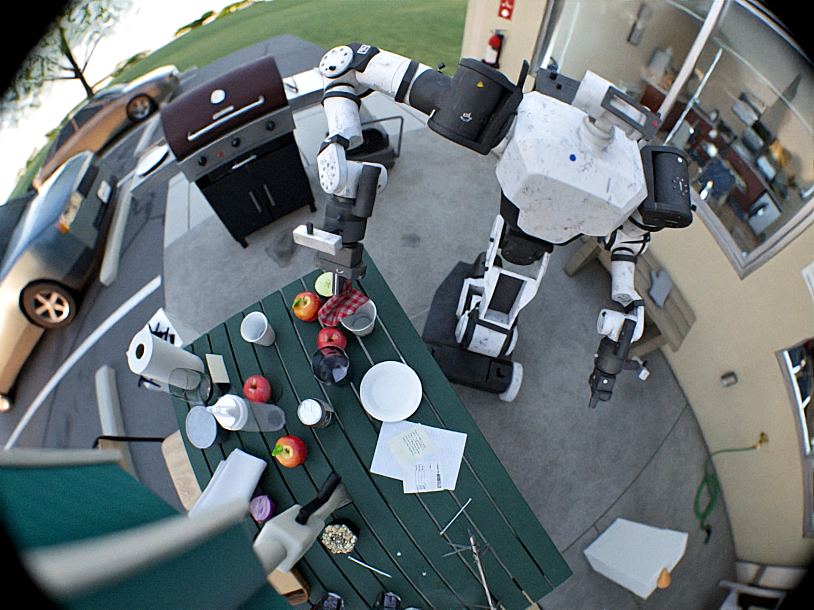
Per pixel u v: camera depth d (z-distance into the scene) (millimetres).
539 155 359
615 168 333
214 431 545
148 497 121
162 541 56
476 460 632
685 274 1165
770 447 642
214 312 1536
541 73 384
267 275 1649
